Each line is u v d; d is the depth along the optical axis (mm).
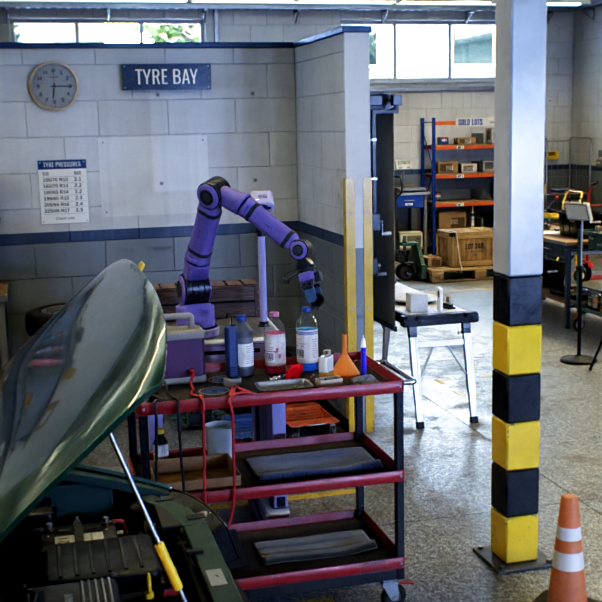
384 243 6395
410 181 14217
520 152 3978
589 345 8376
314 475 3823
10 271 6536
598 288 11174
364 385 3687
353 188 5882
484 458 5629
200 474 3878
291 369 3893
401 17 13820
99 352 2020
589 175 14180
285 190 6914
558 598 3770
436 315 6241
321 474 3830
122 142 6589
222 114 6726
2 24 12547
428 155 14225
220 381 3909
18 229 6508
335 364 3965
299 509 4942
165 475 3876
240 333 3942
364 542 3984
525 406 4157
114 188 6621
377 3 12162
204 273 4172
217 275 6885
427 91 14076
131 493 3153
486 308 10129
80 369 2027
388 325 6398
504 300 4098
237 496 3628
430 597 3997
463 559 4337
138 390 1717
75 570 2563
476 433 6083
